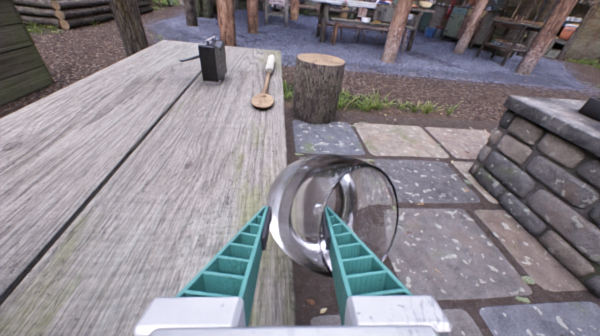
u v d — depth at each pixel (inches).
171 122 15.01
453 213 47.01
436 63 168.01
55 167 10.75
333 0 169.79
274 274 7.80
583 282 37.05
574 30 243.08
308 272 34.22
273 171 12.10
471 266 37.70
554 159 41.06
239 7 338.71
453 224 44.62
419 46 224.13
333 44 183.95
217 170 11.72
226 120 15.95
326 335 2.10
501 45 190.39
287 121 71.86
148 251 8.00
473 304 32.92
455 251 39.71
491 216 47.42
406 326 2.19
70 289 6.84
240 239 4.58
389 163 58.98
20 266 7.21
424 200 49.21
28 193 9.43
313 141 63.83
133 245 8.12
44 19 133.71
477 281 35.71
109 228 8.55
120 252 7.87
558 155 40.45
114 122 14.33
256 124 15.93
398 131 73.91
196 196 10.20
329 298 31.62
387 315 2.69
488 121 88.43
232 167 12.03
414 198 49.40
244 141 14.09
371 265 3.94
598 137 35.04
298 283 32.81
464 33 205.23
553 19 147.53
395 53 149.74
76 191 9.76
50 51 102.41
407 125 78.30
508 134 49.49
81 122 13.96
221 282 3.45
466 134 77.22
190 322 2.58
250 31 188.82
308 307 30.46
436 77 135.31
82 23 146.28
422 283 34.57
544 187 42.70
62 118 14.10
